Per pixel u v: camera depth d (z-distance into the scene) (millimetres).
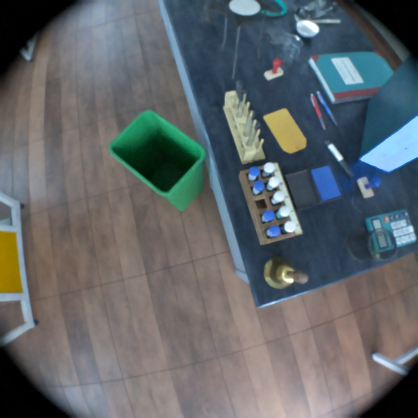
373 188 636
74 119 1599
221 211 1200
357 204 624
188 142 1037
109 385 1202
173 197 1070
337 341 1269
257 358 1250
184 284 1344
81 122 1593
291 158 654
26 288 1268
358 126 683
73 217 1431
